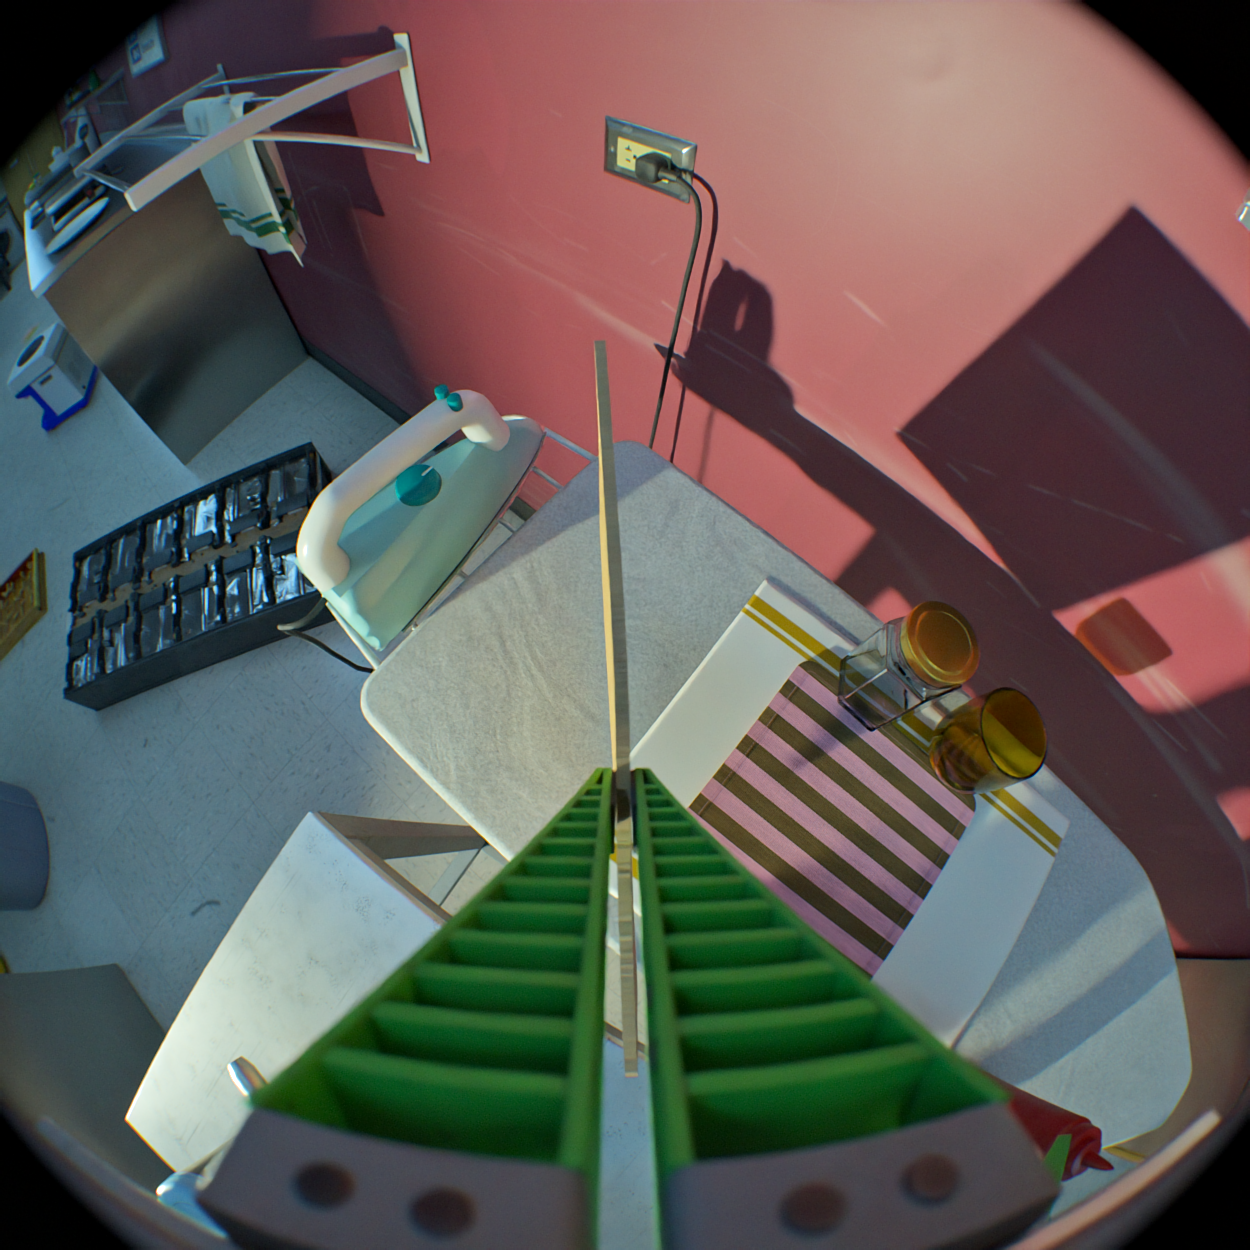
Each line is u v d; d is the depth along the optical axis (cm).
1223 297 18.4
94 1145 43.2
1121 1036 35.5
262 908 38.5
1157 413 29.6
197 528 132.5
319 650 136.7
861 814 43.4
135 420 163.6
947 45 19.2
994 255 31.2
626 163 45.0
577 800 12.0
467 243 72.2
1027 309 32.6
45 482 154.0
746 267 48.5
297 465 140.2
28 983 64.1
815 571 51.3
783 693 46.7
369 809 124.2
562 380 87.1
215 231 108.7
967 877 41.9
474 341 95.0
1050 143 20.7
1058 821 43.7
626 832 13.6
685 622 48.8
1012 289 32.3
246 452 157.7
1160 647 43.1
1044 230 26.6
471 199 63.2
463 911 7.0
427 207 69.9
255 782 124.1
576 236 58.9
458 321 92.7
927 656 36.0
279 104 37.3
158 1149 27.4
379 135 60.1
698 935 6.5
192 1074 32.0
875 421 53.1
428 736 44.5
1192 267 19.1
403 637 139.0
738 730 45.8
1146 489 34.7
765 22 25.2
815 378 54.3
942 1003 38.1
